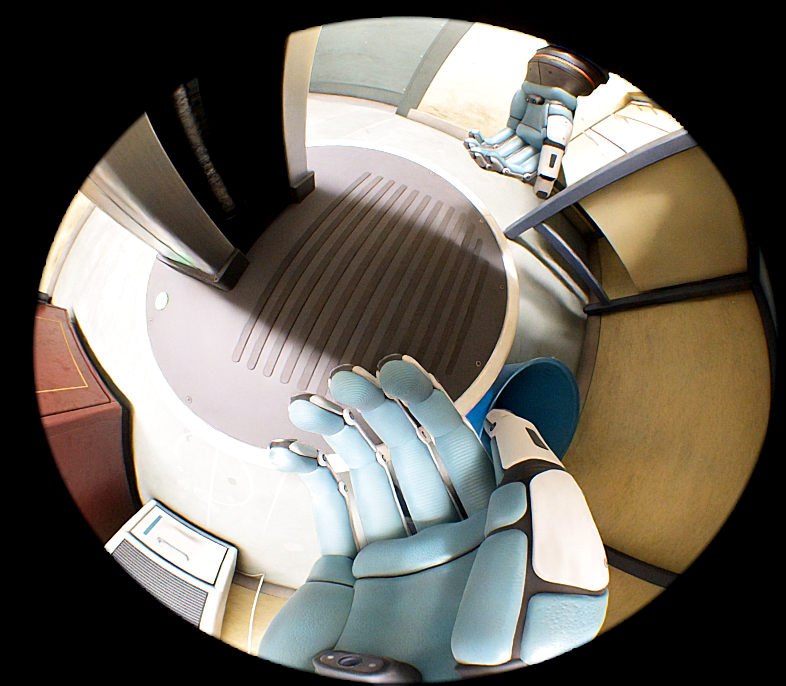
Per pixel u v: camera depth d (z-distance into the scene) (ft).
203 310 0.474
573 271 2.374
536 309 2.009
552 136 0.208
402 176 0.698
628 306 1.663
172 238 0.197
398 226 0.680
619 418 1.413
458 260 0.738
